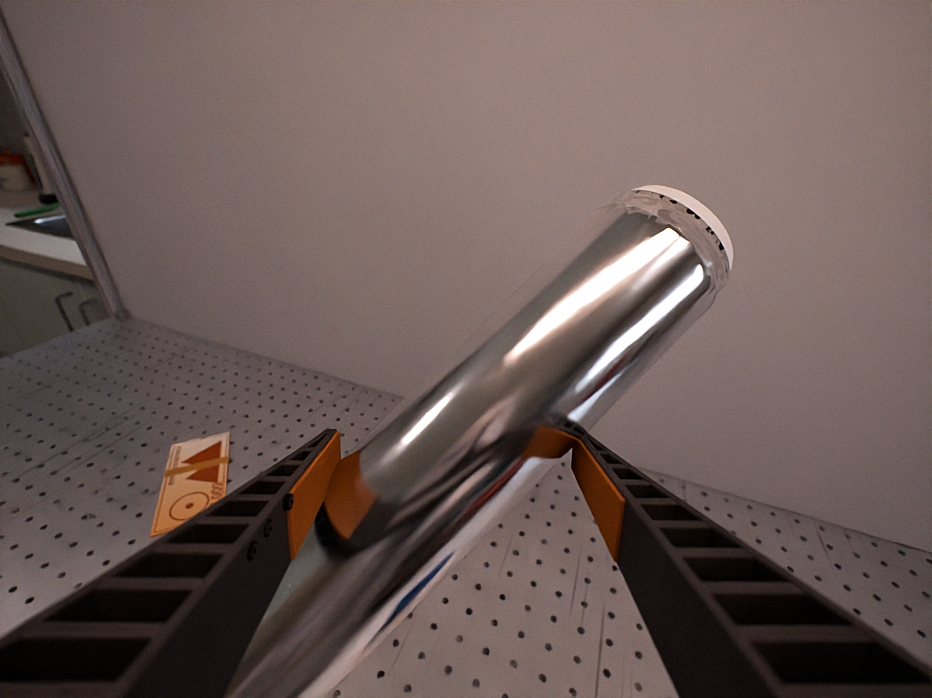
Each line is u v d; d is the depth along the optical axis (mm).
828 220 360
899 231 346
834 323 394
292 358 720
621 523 108
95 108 620
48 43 595
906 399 400
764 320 415
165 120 581
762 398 451
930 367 381
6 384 645
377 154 486
